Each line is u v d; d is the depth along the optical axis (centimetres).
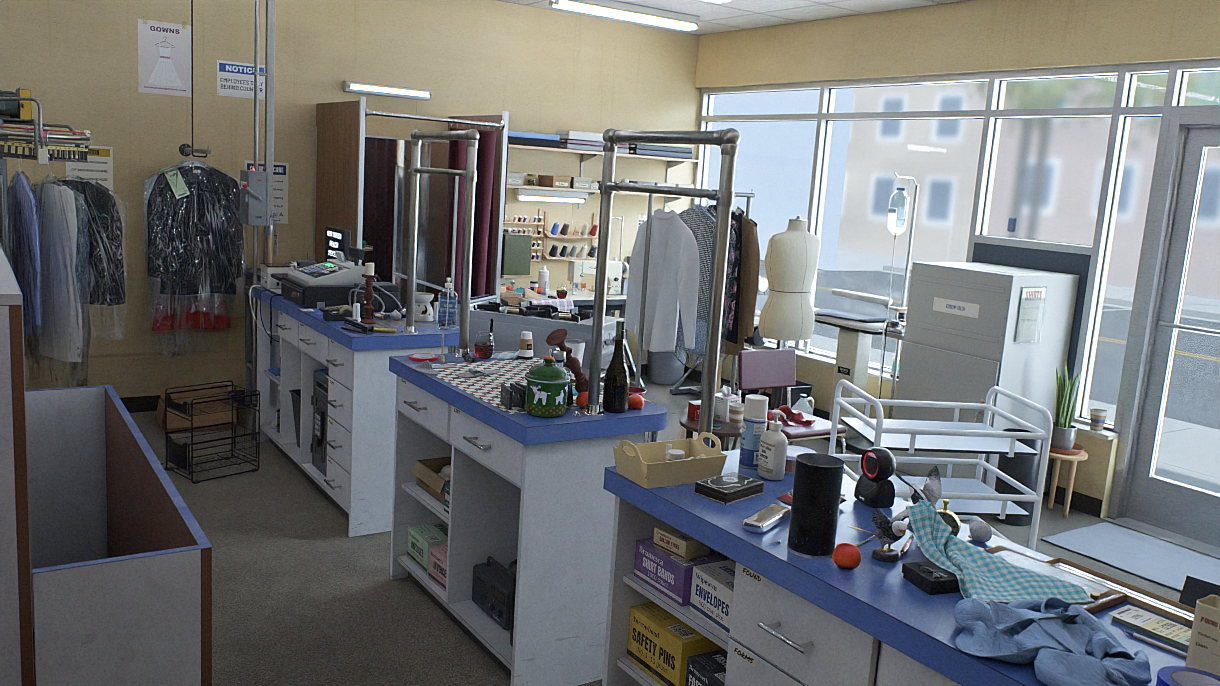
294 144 641.5
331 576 394.4
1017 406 534.7
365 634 348.2
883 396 657.5
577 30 742.6
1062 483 552.2
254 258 557.2
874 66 654.0
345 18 645.6
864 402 413.4
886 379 648.5
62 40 559.9
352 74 654.5
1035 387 541.1
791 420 512.0
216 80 608.6
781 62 727.0
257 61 539.7
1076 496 545.1
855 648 188.2
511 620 330.4
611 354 563.2
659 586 250.0
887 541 203.8
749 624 213.7
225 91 612.4
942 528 201.6
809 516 201.5
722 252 256.5
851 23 669.4
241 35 612.1
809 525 201.8
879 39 649.7
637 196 799.7
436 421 351.6
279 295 522.0
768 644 208.8
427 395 357.6
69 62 563.6
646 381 812.5
